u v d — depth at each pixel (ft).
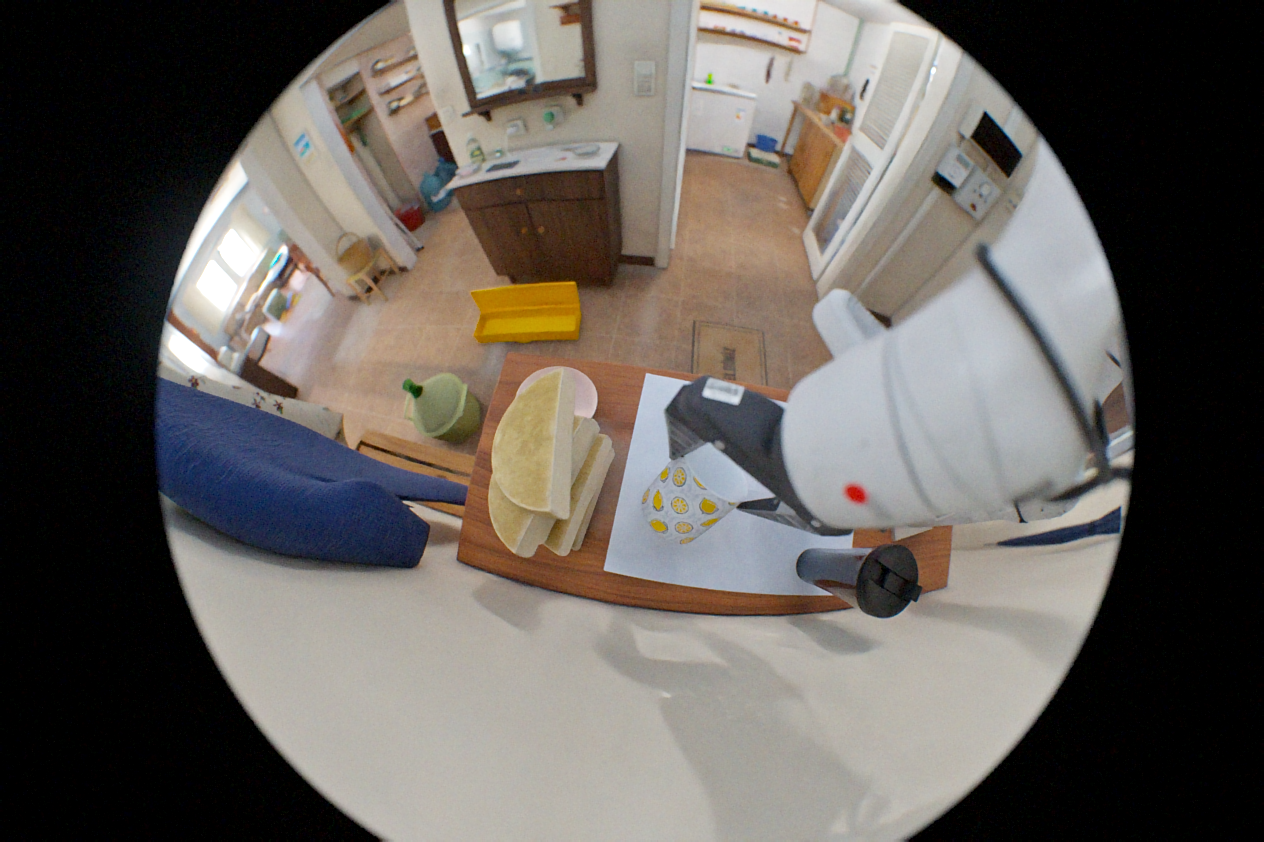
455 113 2.202
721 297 5.416
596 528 1.200
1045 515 0.310
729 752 0.276
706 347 5.025
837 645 0.690
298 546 0.376
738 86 5.134
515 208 3.509
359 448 2.557
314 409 1.417
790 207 6.702
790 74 4.333
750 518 1.213
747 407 0.482
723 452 0.542
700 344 5.042
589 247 4.289
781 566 1.146
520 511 0.761
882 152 2.404
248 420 0.357
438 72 1.324
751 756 0.258
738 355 4.991
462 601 0.744
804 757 0.224
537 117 2.607
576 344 5.043
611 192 3.580
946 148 1.280
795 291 5.562
